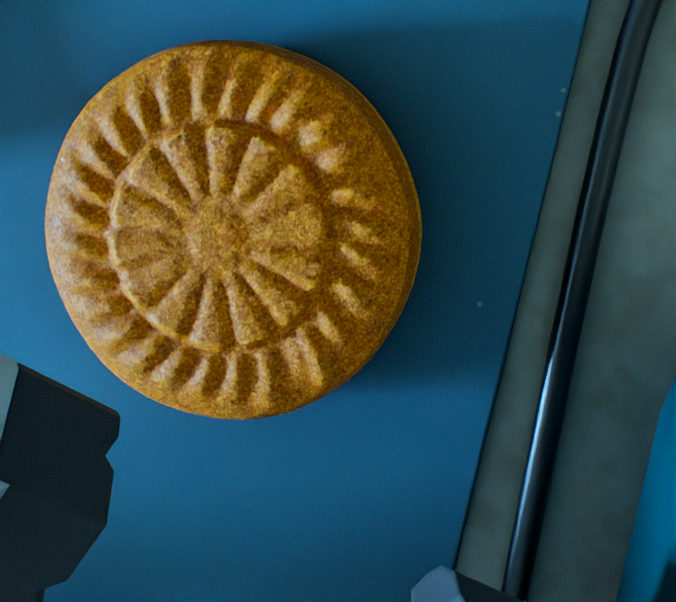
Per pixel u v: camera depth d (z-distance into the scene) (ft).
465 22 0.492
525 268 0.507
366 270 0.476
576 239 0.497
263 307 0.484
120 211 0.486
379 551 0.543
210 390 0.496
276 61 0.471
